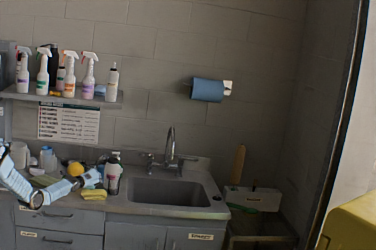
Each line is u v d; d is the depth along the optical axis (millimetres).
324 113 2249
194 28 2509
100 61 2483
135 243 2147
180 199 2567
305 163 2431
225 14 2510
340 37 2109
